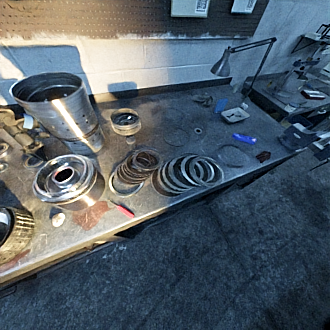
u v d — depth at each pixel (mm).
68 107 541
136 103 1151
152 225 1335
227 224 1504
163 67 1105
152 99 1208
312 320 1124
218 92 1390
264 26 1162
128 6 739
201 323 1059
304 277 1288
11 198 630
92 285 1127
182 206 1470
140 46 928
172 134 973
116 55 914
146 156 829
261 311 1128
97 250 1181
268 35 1249
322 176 2021
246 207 1637
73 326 993
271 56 1460
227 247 1375
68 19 693
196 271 1241
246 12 976
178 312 1082
